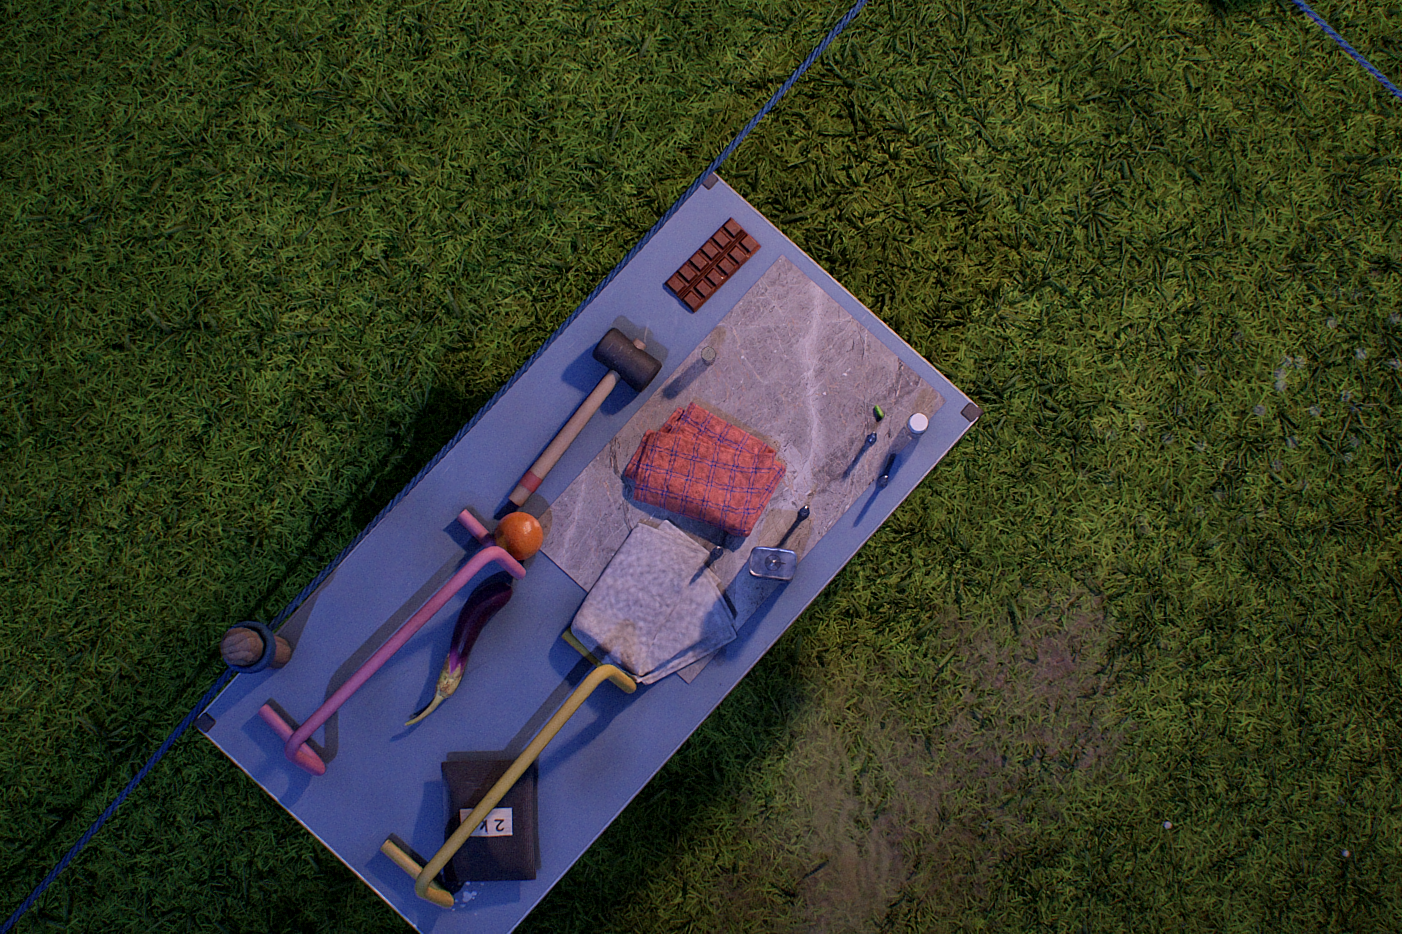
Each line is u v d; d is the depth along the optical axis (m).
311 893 4.597
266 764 4.004
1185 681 4.633
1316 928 4.590
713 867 4.601
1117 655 4.637
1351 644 4.639
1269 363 4.689
